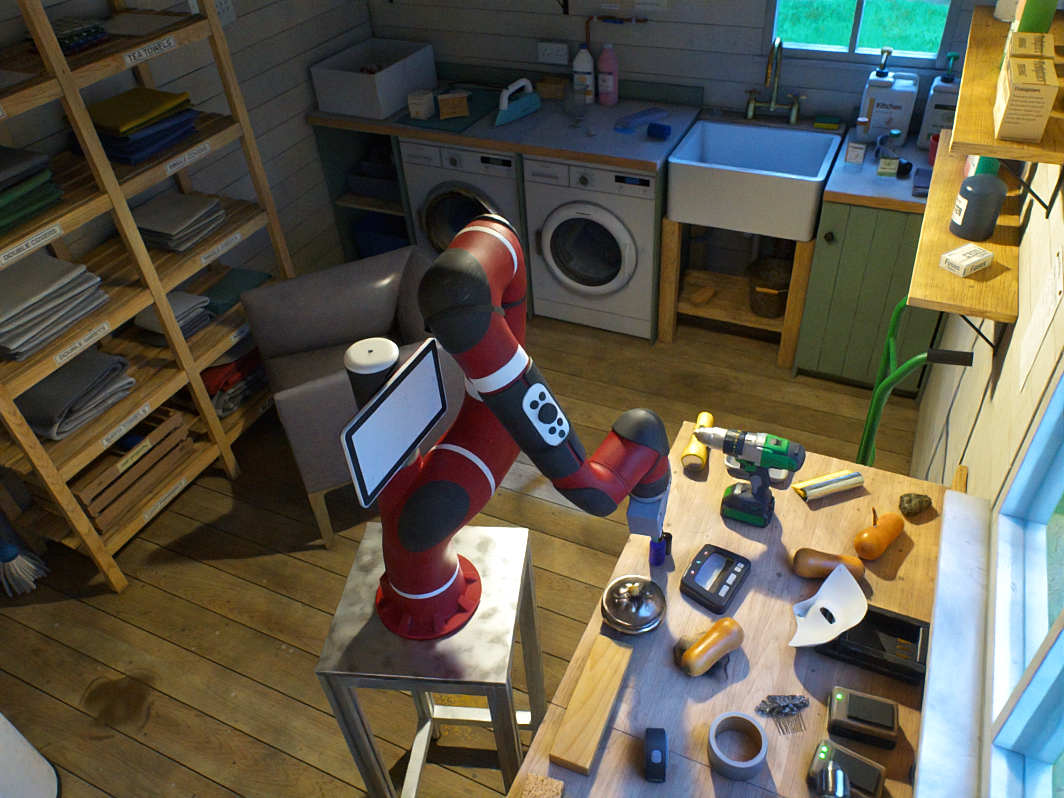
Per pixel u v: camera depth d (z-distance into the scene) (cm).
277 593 273.3
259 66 336.6
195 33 252.7
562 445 117.8
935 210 189.5
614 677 140.9
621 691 142.0
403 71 362.5
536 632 188.6
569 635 253.5
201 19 255.1
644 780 129.9
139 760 229.7
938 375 281.7
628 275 346.2
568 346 372.2
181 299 297.2
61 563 287.8
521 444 118.7
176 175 308.3
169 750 231.5
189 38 251.1
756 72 332.9
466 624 152.9
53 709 243.5
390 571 145.0
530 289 382.2
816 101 329.8
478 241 113.0
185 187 312.1
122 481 272.4
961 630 120.0
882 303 305.5
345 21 378.5
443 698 239.3
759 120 336.7
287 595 271.5
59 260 248.9
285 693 243.4
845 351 325.0
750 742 133.7
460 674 144.8
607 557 276.5
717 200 314.1
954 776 103.8
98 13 267.6
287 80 353.1
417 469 133.7
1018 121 138.0
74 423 257.2
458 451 134.7
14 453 251.3
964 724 109.0
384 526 140.8
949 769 104.5
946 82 294.6
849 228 293.1
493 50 377.1
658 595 150.0
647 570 162.0
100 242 287.7
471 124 346.4
